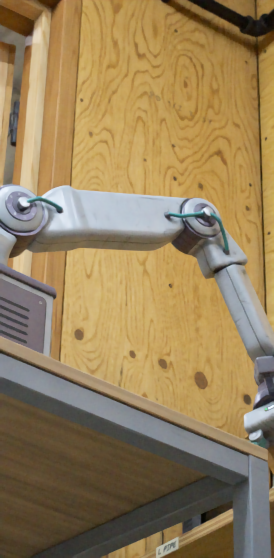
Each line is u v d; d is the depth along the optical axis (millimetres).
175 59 2676
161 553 1768
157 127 2553
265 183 2652
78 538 1732
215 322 2411
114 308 2281
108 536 1682
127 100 2536
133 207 1874
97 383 1410
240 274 1904
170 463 1551
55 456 1543
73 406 1376
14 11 2617
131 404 1432
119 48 2590
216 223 1922
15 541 1765
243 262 1931
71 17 2548
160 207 1898
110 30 2598
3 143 2547
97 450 1527
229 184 2604
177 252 2433
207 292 2433
